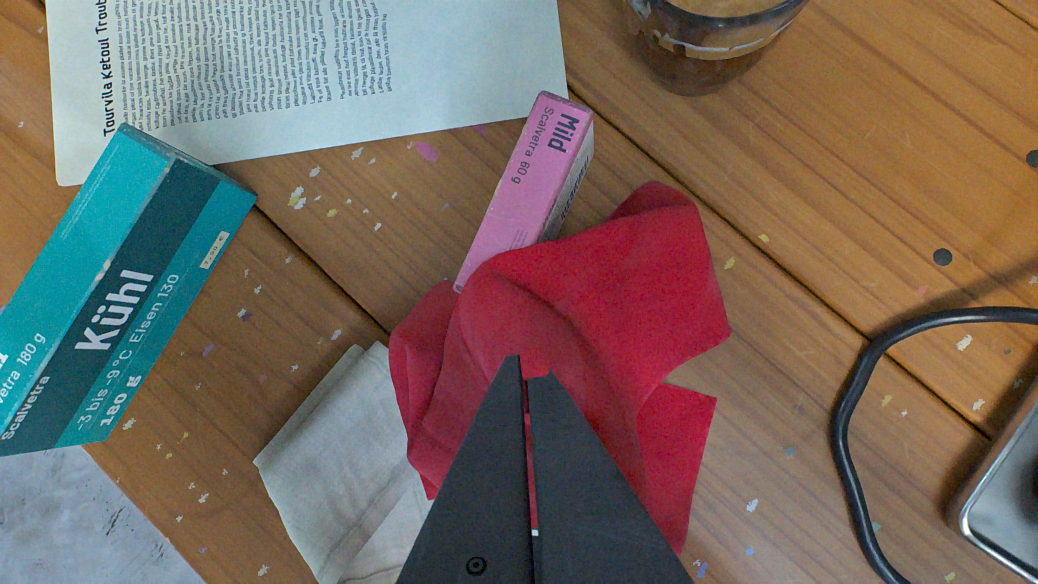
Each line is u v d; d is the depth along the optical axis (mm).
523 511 156
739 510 303
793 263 310
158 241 295
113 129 357
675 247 290
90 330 288
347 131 340
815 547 298
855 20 316
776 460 303
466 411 285
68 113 361
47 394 287
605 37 330
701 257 296
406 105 338
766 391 306
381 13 344
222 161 348
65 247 279
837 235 309
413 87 338
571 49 332
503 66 333
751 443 305
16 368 277
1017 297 297
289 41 349
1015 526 287
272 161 345
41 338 277
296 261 339
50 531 456
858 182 310
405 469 307
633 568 140
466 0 339
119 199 278
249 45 352
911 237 305
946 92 308
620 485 159
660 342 308
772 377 306
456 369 276
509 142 331
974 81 307
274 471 309
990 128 305
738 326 310
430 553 148
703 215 316
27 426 287
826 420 302
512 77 332
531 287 269
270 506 330
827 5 318
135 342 319
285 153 344
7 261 358
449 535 151
